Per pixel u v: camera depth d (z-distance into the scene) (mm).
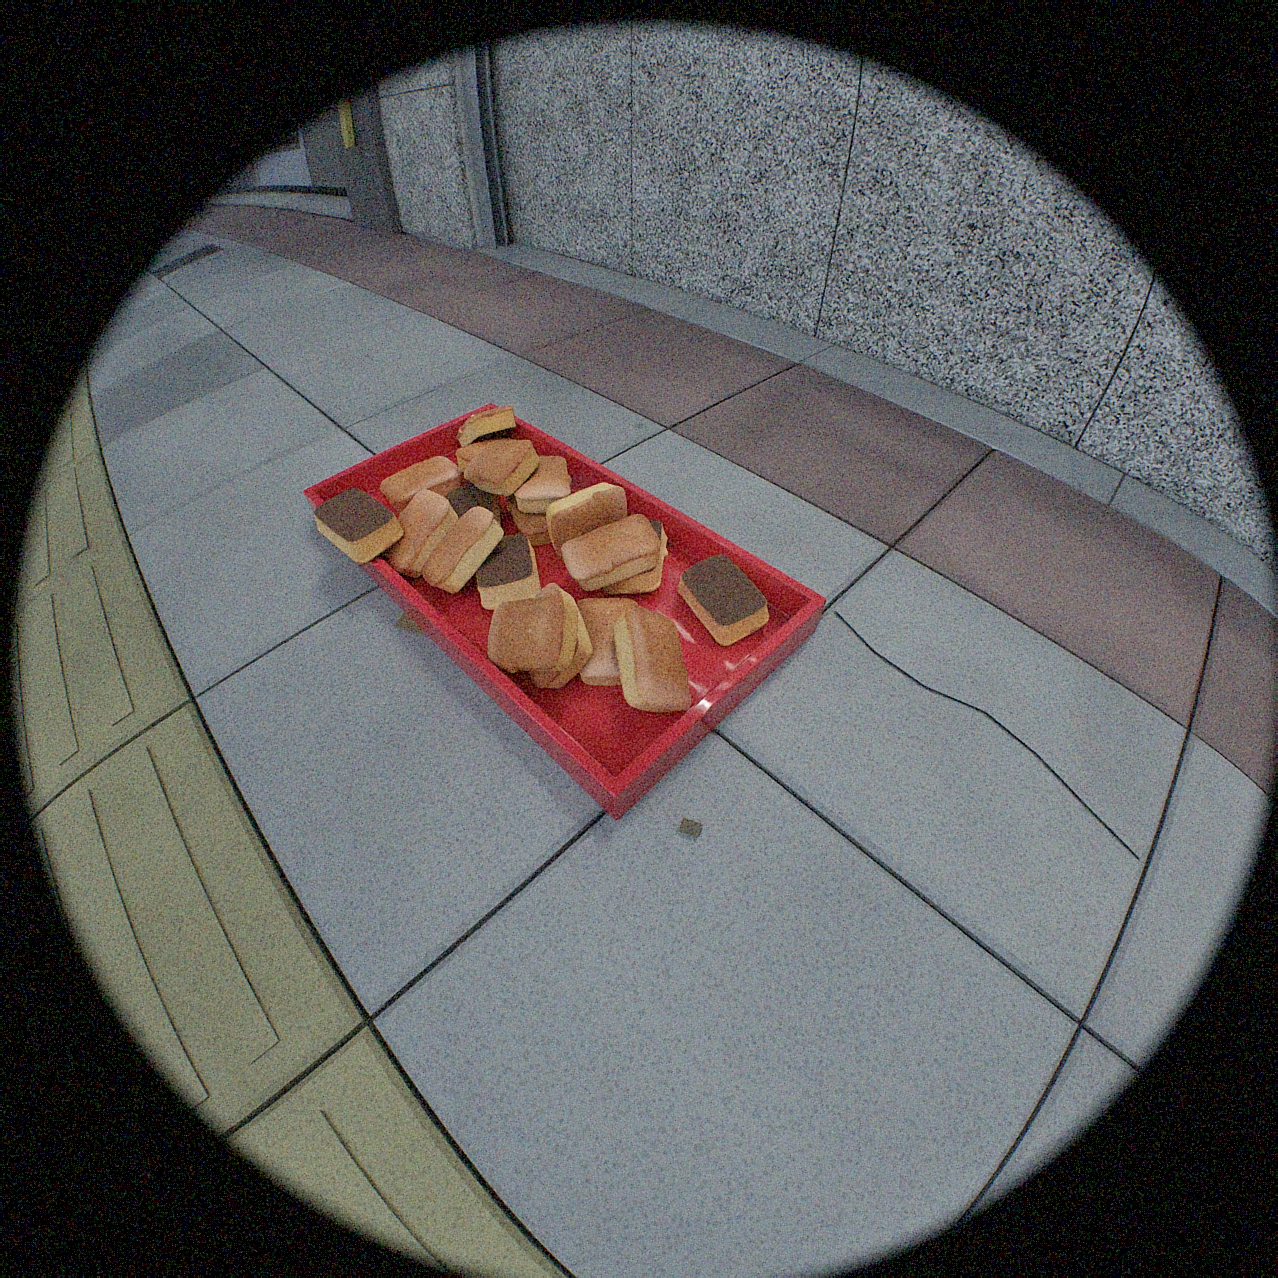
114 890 411
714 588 587
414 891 433
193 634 598
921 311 936
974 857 453
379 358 1048
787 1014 382
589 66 1043
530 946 410
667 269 1269
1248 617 640
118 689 543
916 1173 314
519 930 417
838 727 533
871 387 977
